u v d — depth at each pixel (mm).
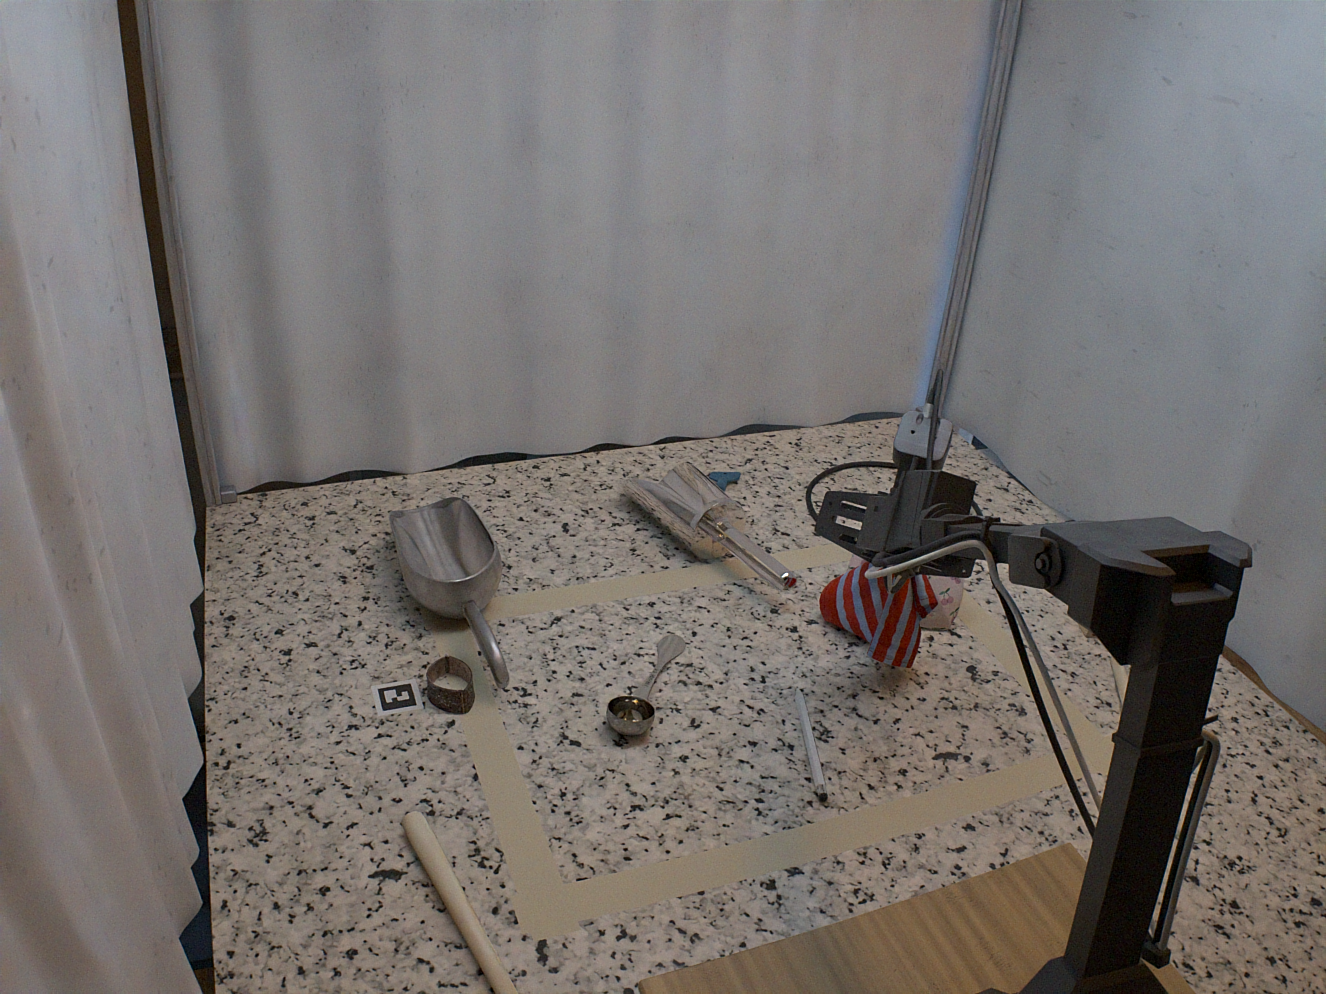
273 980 709
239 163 1096
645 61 1192
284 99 1074
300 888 785
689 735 975
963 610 1174
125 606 738
